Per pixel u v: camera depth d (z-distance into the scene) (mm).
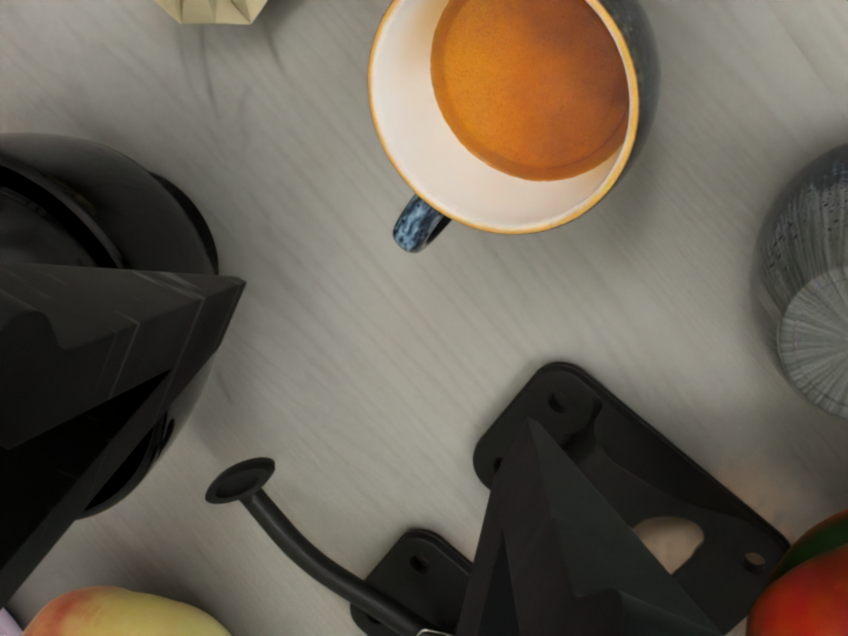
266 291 433
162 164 431
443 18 347
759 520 393
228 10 381
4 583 149
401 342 421
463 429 424
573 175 349
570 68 340
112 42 422
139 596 473
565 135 347
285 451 454
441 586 442
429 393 424
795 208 328
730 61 352
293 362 439
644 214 376
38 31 431
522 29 341
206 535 481
